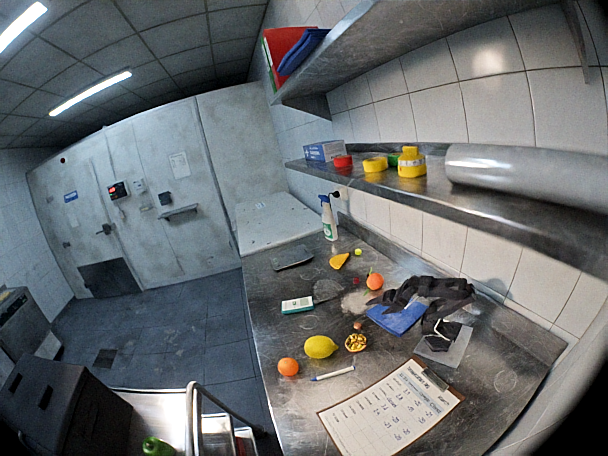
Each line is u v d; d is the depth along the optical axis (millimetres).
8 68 458
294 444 233
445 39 356
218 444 364
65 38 715
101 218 2101
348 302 712
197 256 2573
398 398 286
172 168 2332
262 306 805
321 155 881
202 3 1136
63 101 1425
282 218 1748
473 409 141
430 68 449
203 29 1519
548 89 148
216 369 1191
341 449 194
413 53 481
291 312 726
